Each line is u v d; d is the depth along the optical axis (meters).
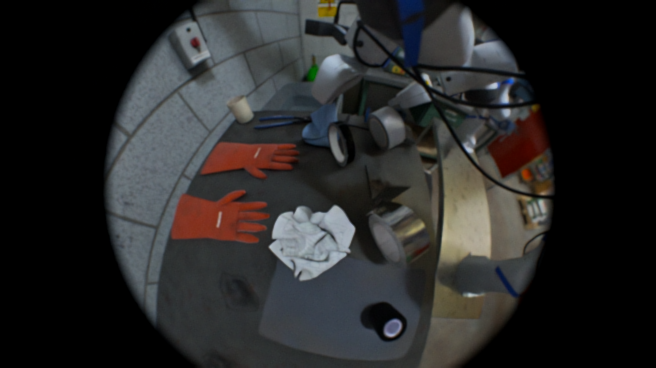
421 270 0.200
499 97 0.238
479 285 0.192
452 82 0.150
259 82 0.605
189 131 0.308
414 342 0.128
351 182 0.299
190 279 0.172
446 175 0.479
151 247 0.179
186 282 0.166
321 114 0.304
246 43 0.383
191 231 0.219
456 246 0.333
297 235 0.204
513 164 0.798
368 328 0.154
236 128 0.407
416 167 0.324
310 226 0.247
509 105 0.052
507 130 0.506
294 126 0.397
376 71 0.755
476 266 0.234
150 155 0.182
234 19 0.239
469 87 0.137
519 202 1.138
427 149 1.291
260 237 0.236
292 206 0.270
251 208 0.254
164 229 0.239
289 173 0.309
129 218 0.118
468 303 0.222
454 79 0.143
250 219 0.243
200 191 0.282
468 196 0.427
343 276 0.203
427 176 0.989
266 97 0.720
